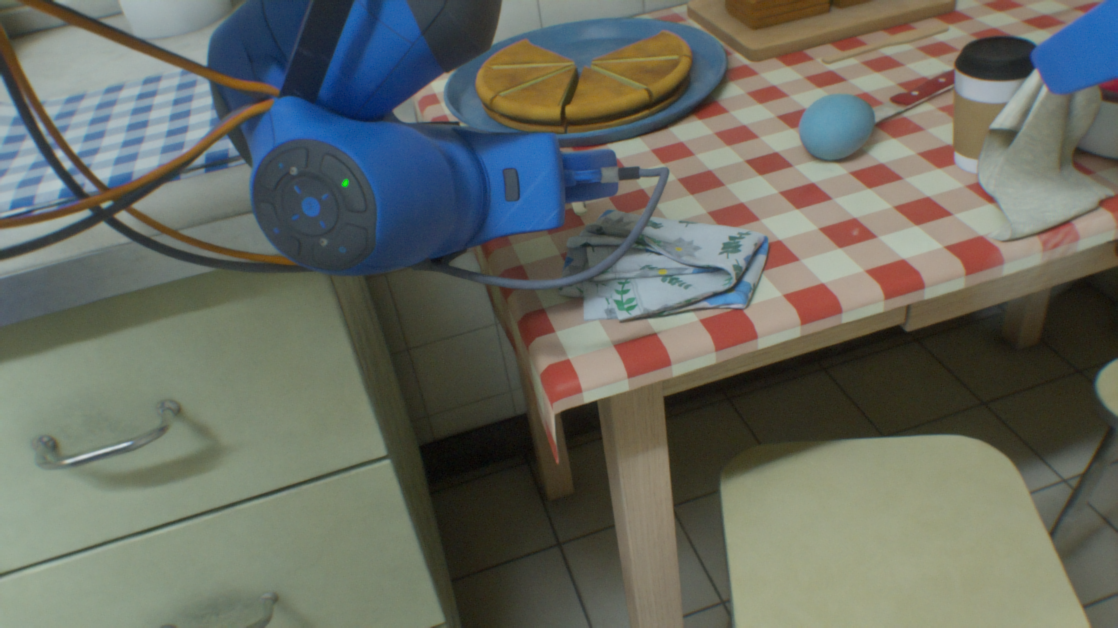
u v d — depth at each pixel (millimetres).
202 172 682
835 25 1072
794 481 940
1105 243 831
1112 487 1440
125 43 440
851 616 809
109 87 852
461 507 1579
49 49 990
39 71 933
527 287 573
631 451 788
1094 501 1423
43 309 623
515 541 1504
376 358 1031
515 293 748
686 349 667
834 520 894
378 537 870
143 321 676
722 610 1352
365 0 470
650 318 698
